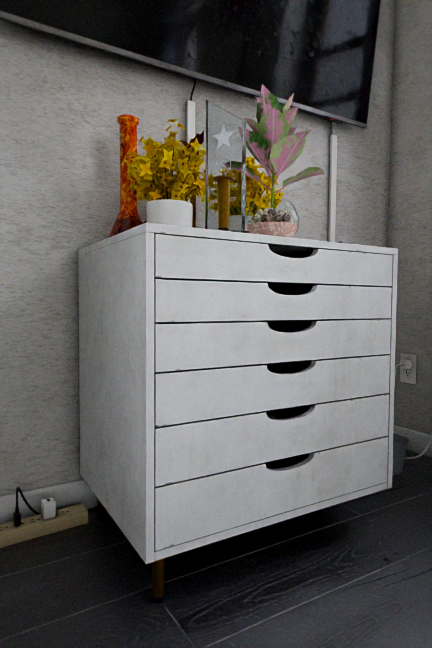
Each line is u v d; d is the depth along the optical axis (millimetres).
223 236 844
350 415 1043
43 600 862
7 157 1103
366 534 1113
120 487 908
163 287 787
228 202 881
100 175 1221
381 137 1784
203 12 1272
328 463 1013
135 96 1262
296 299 944
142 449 797
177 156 1090
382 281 1079
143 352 784
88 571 954
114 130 1236
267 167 1108
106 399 981
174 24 1235
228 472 875
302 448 971
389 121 1804
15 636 771
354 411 1050
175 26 1238
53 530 1111
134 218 1146
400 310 1785
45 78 1140
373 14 1586
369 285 1059
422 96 1688
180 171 1059
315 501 998
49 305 1168
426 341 1690
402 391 1784
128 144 1142
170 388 802
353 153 1709
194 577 934
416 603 861
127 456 868
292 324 1388
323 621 810
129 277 839
